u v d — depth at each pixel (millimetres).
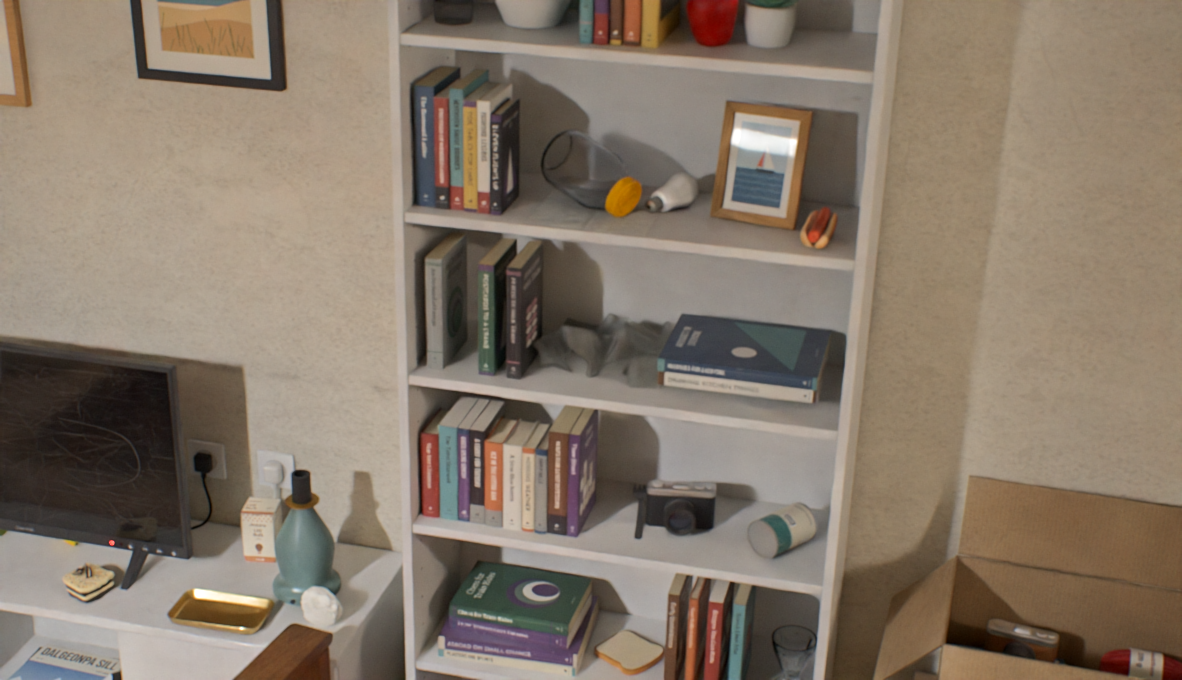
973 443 2966
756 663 3119
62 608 3149
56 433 3188
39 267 3332
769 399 2789
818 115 2758
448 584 3256
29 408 3180
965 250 2823
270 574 3279
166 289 3275
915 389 2952
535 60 2846
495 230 2692
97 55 3099
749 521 3011
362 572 3294
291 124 3054
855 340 2603
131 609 3151
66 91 3148
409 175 2724
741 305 2935
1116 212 2730
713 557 2890
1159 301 2773
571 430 2871
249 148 3098
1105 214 2736
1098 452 2911
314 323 3219
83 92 3140
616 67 2814
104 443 3168
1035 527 2961
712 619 2935
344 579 3268
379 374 3228
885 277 2880
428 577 3117
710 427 3051
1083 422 2896
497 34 2603
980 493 2975
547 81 2856
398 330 2810
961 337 2889
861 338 2689
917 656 2777
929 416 2966
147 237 3236
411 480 2940
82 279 3317
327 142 3051
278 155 3088
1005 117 2713
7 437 3224
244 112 3069
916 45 2703
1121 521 2916
